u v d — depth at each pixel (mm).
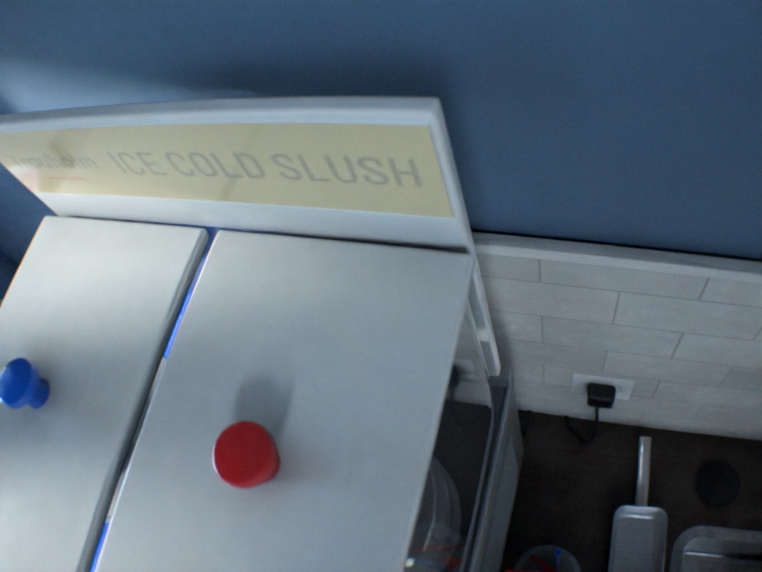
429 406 335
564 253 504
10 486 370
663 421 857
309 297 387
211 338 389
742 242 449
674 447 875
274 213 405
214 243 427
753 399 700
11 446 386
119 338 408
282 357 371
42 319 436
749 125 341
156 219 459
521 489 903
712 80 321
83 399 390
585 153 412
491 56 355
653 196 432
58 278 452
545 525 868
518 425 754
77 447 373
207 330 393
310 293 388
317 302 384
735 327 547
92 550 341
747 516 795
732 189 399
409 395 341
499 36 339
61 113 361
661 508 836
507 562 854
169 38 401
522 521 879
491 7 321
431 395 338
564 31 323
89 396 390
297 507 323
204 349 386
